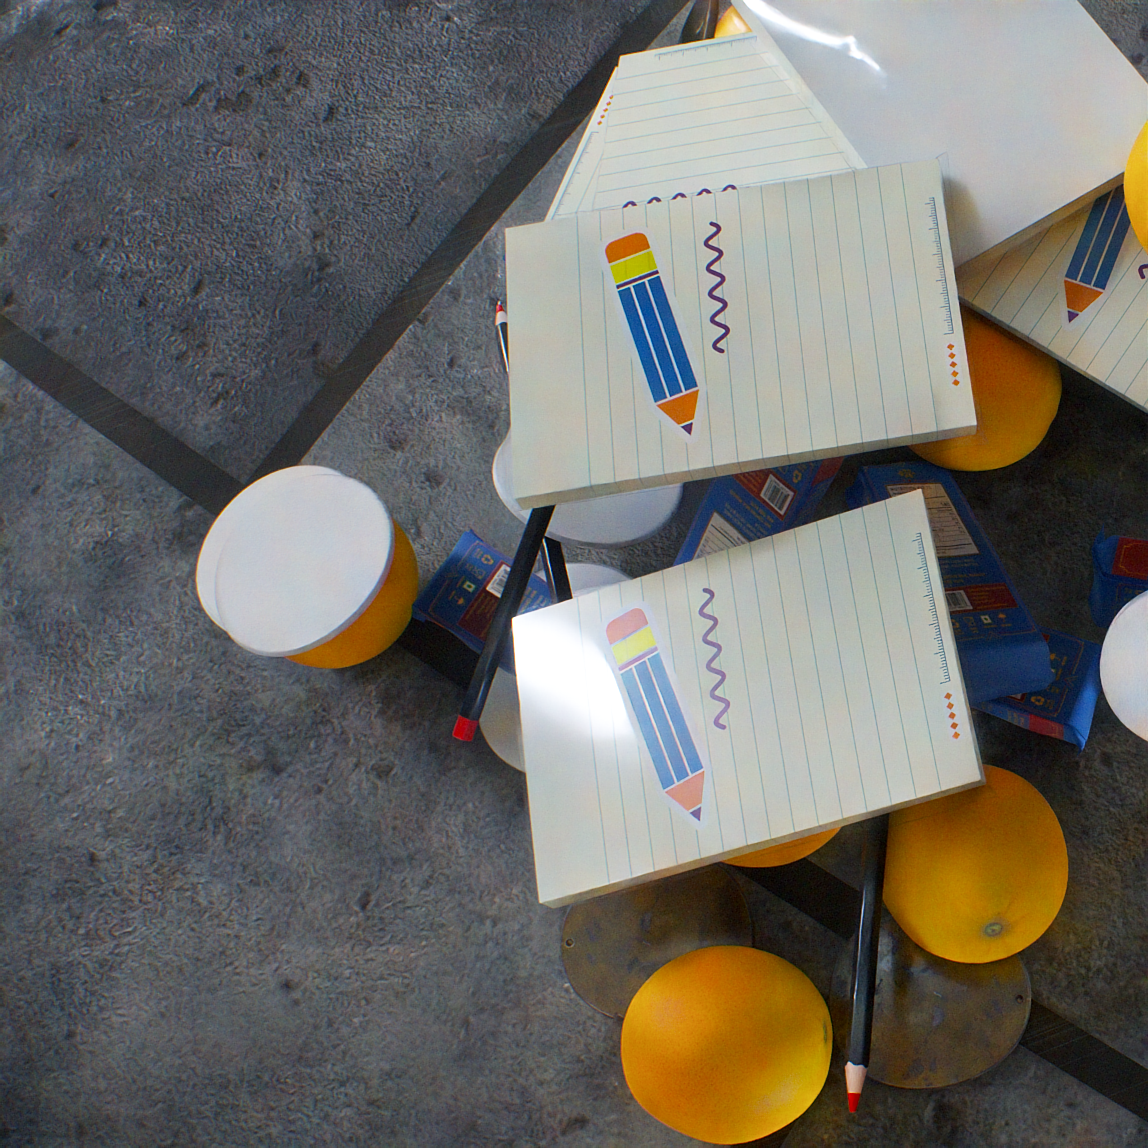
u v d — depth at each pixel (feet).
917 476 1.984
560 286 1.765
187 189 2.212
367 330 2.141
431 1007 1.837
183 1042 1.807
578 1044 1.830
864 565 1.739
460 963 1.856
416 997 1.840
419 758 1.938
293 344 2.129
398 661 1.980
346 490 1.785
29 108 2.261
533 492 1.688
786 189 1.806
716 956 1.707
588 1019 1.840
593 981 1.840
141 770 1.919
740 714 1.707
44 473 2.053
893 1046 1.820
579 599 1.796
